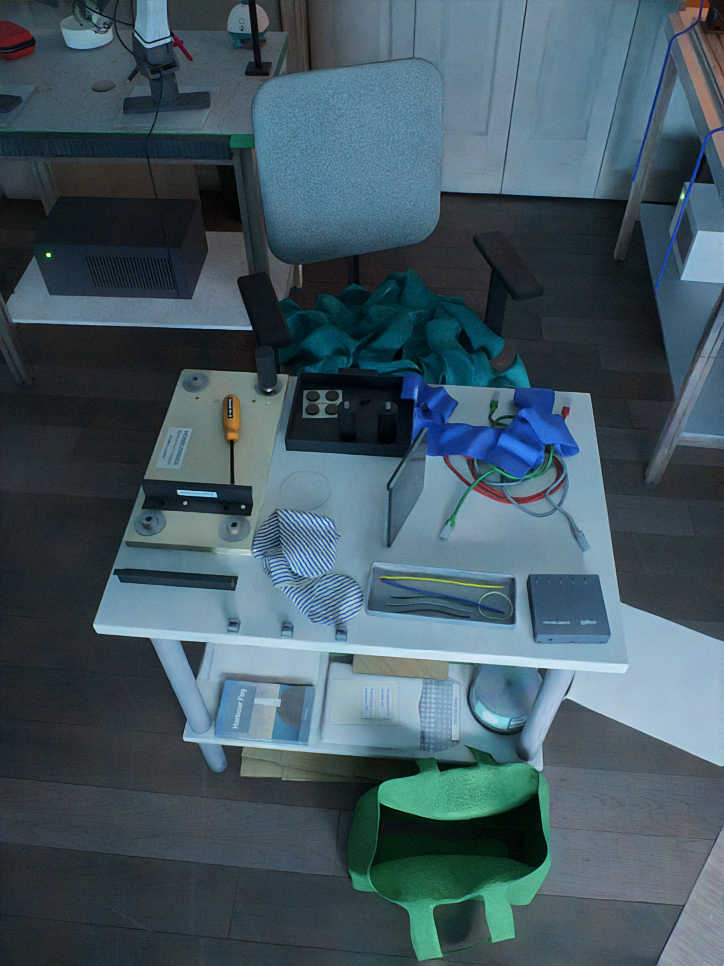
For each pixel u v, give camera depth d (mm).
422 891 1257
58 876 1504
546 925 1446
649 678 1766
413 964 1407
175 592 1108
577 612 1054
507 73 2737
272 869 1513
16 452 2226
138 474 2170
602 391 2379
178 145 1718
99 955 1416
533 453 1236
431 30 2649
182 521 1169
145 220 2253
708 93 1824
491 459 1238
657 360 2470
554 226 2969
